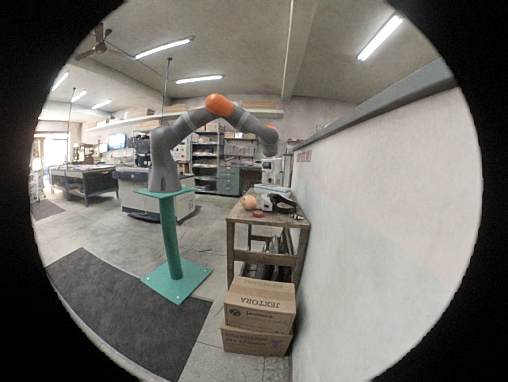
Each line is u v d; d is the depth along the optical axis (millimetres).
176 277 1070
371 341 139
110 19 730
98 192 2414
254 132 882
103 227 1656
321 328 332
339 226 367
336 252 361
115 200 2870
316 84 2997
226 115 848
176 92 3643
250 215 708
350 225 311
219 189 3918
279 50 1997
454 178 83
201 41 1762
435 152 110
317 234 536
